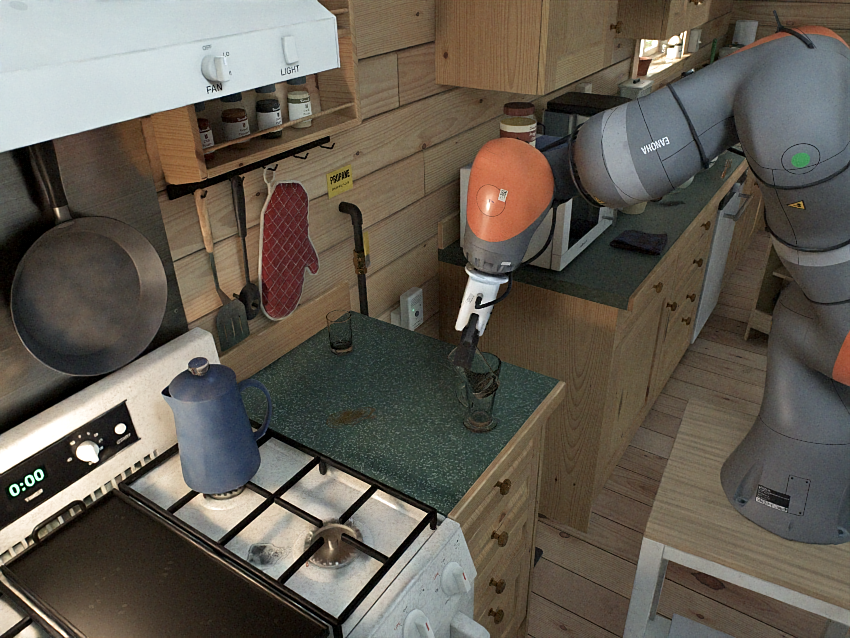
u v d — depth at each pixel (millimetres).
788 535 1130
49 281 1054
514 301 1989
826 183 755
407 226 1895
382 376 1485
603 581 2080
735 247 3456
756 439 1167
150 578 998
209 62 667
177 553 1037
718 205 2688
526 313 1983
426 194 1934
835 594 1040
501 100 2158
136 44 617
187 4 693
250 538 1114
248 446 1147
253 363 1488
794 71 738
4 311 1022
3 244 995
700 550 1119
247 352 1463
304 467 1191
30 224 1020
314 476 1237
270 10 755
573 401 2028
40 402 1111
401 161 1792
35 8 590
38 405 1109
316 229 1575
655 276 1900
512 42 1648
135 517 1103
